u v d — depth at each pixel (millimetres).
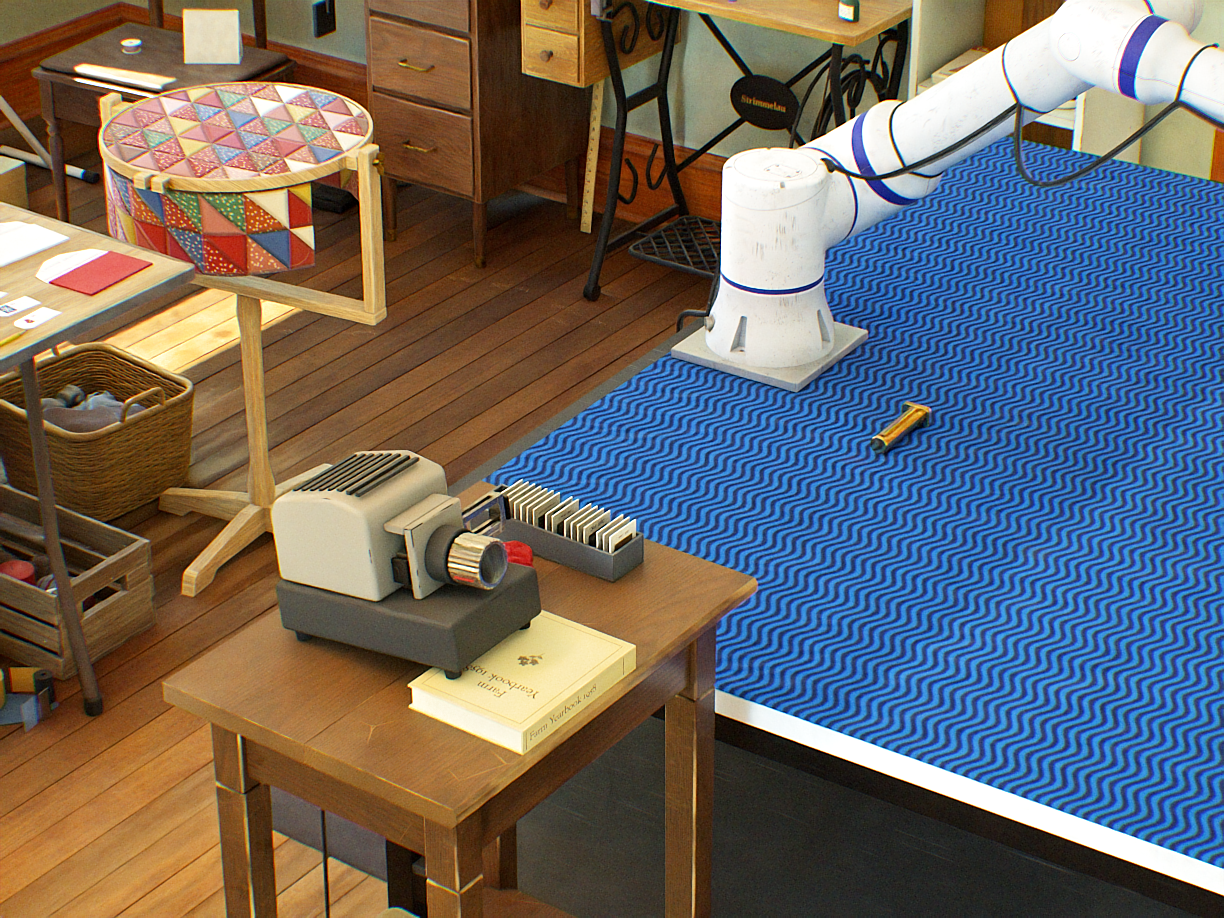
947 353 4066
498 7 5854
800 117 5983
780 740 3214
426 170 6054
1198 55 3447
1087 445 3795
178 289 6003
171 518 5058
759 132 6067
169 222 4489
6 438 5087
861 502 3645
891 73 5618
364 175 4511
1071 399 3925
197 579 4797
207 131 4622
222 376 5605
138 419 4984
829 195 3957
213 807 4220
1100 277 4320
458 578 2737
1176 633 3341
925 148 3920
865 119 3990
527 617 2803
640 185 6311
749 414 3882
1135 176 4711
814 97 5940
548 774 2786
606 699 2769
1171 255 4399
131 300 4167
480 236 6066
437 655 2726
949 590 3435
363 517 2728
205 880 4050
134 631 4671
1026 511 3622
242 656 2833
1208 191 4648
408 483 2784
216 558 4840
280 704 2750
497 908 3307
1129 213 4560
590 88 6315
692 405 3909
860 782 3168
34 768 4317
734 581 2973
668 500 3650
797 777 3879
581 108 6231
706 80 6101
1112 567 3487
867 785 3163
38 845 4130
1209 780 3055
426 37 5901
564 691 2721
